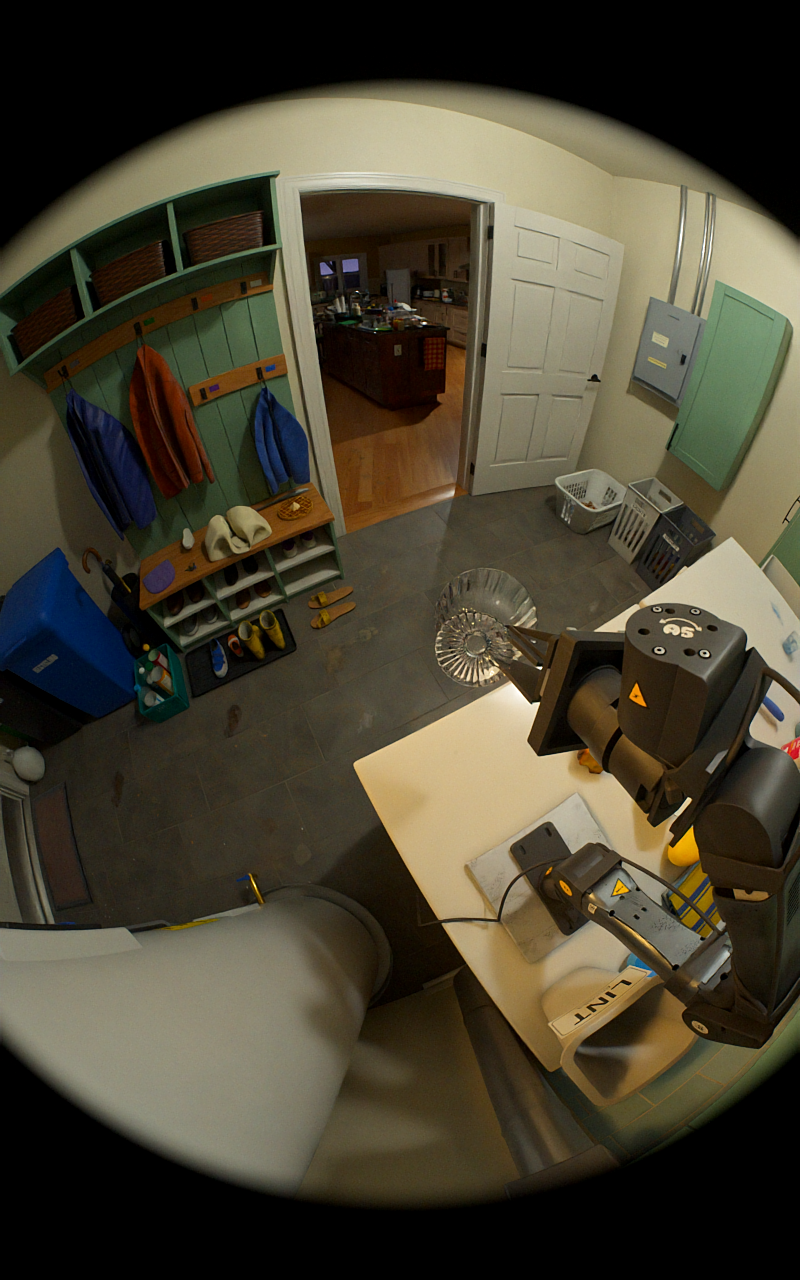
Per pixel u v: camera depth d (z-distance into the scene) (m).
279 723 1.614
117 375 0.817
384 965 1.052
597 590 1.981
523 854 0.459
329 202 1.611
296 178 0.411
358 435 2.962
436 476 2.559
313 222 2.434
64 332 0.413
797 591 0.942
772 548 1.037
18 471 0.779
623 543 2.074
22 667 0.977
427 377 3.050
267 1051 0.222
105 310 0.459
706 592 0.730
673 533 1.904
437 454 2.738
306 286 0.925
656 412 1.586
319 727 1.605
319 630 1.870
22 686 1.069
